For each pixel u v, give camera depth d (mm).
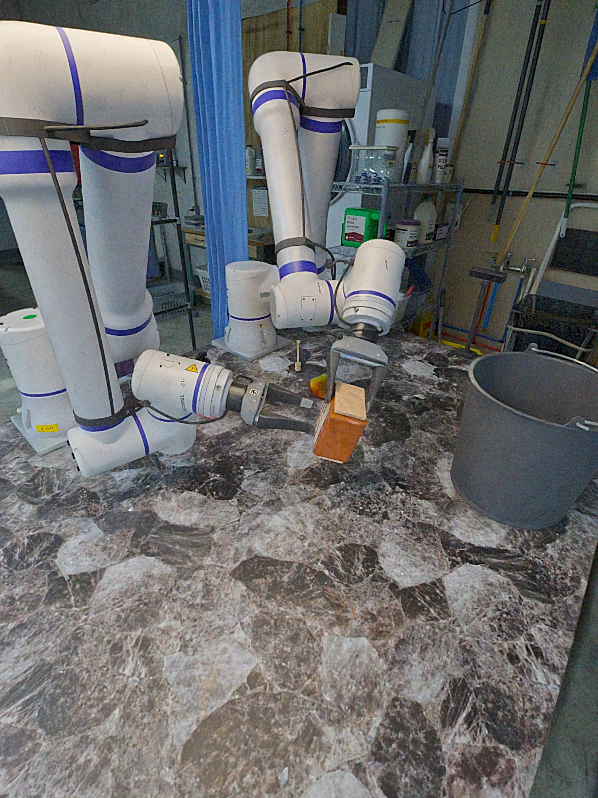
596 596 1521
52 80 435
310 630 587
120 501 802
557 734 1131
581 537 739
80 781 426
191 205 4589
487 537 739
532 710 495
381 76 1934
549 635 580
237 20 2081
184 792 423
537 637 578
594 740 1113
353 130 2057
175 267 5338
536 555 704
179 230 2352
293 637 578
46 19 5046
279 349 1455
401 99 2127
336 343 713
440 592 642
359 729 479
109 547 706
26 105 432
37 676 519
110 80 468
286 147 847
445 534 745
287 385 1226
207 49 2278
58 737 461
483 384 856
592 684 1247
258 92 854
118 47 467
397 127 1765
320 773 441
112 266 746
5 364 3167
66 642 560
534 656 554
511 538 737
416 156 2082
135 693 508
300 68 861
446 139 1980
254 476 875
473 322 1371
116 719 481
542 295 2453
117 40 470
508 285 2665
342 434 697
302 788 429
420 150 2470
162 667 537
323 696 511
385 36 2514
